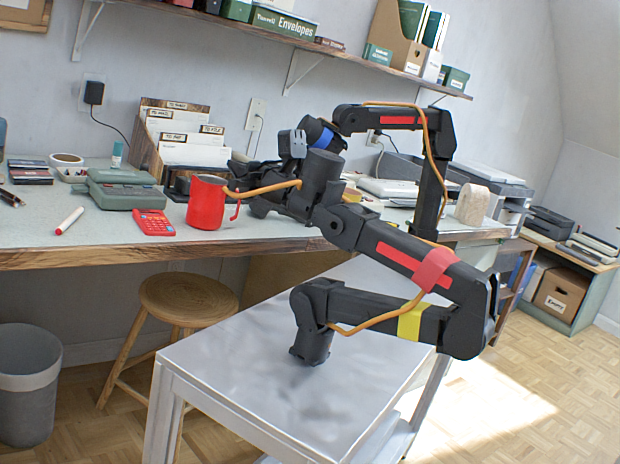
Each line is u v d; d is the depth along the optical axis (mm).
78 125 1398
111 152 1502
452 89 2083
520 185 2533
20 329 1352
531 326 3192
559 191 3751
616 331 3415
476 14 2393
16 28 1150
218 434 1593
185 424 1593
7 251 797
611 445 2032
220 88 1664
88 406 1524
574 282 3249
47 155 1369
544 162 3610
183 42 1508
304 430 684
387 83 2177
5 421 1205
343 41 1922
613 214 3444
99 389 1619
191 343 811
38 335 1367
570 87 3253
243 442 1590
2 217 909
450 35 2326
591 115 3298
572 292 3199
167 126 1477
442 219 1896
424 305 756
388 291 1243
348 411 751
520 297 3325
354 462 1282
